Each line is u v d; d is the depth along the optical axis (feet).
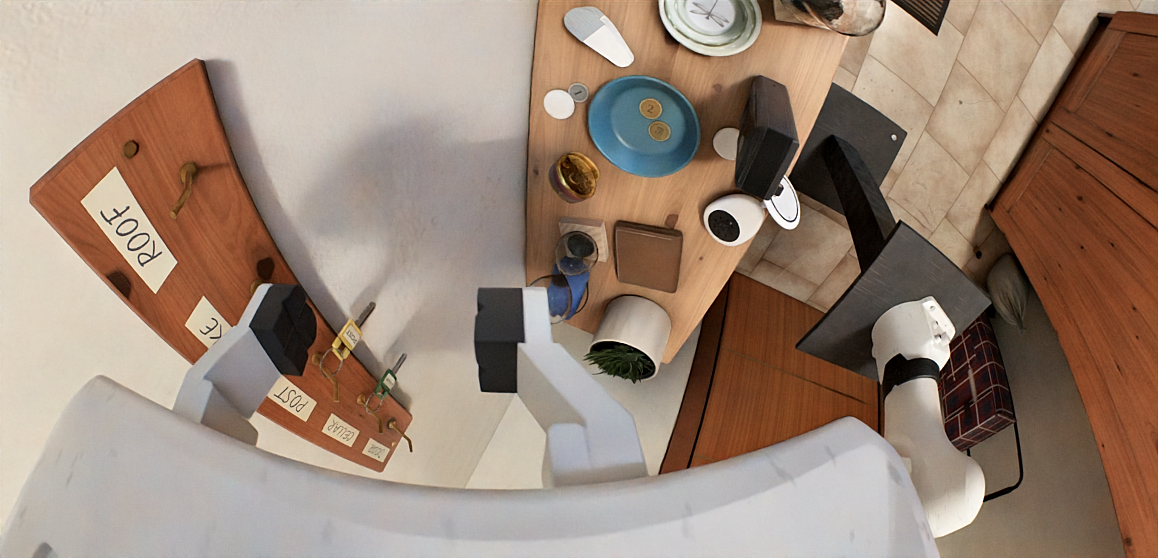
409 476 1.521
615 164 1.261
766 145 0.696
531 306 0.229
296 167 0.495
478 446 2.723
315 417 0.690
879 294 1.340
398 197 0.890
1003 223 1.482
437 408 1.674
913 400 0.972
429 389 1.520
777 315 4.370
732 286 4.578
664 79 1.027
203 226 0.272
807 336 1.790
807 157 3.112
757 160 0.742
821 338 1.744
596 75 1.104
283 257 0.507
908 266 1.139
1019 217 1.195
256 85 0.296
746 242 1.386
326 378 0.723
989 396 1.567
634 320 1.791
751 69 0.868
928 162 2.210
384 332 1.047
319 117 0.495
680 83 1.015
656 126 1.156
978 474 0.424
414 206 0.983
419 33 0.628
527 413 3.287
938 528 0.460
